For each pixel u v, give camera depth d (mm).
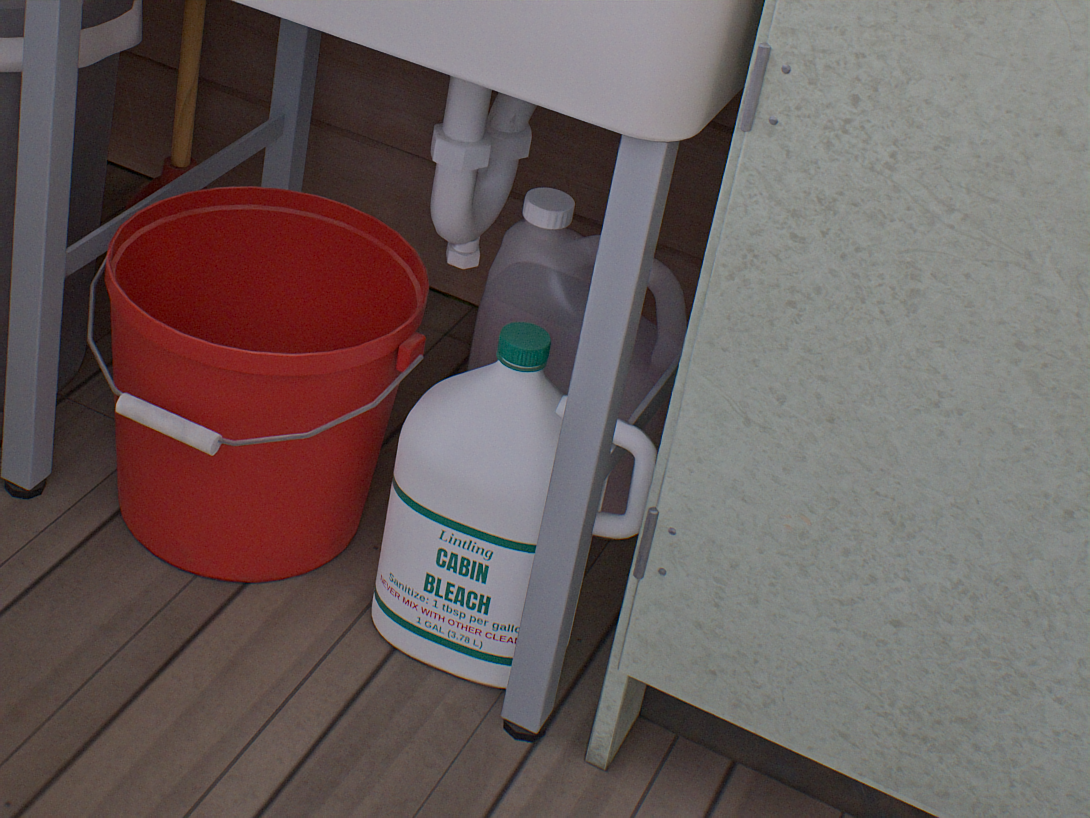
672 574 1306
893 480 1201
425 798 1369
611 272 1260
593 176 1884
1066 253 1099
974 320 1140
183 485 1507
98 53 1581
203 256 1661
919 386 1171
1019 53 1073
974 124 1099
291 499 1510
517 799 1381
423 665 1496
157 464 1513
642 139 1216
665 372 1525
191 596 1530
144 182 2154
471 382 1441
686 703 1450
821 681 1278
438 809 1361
